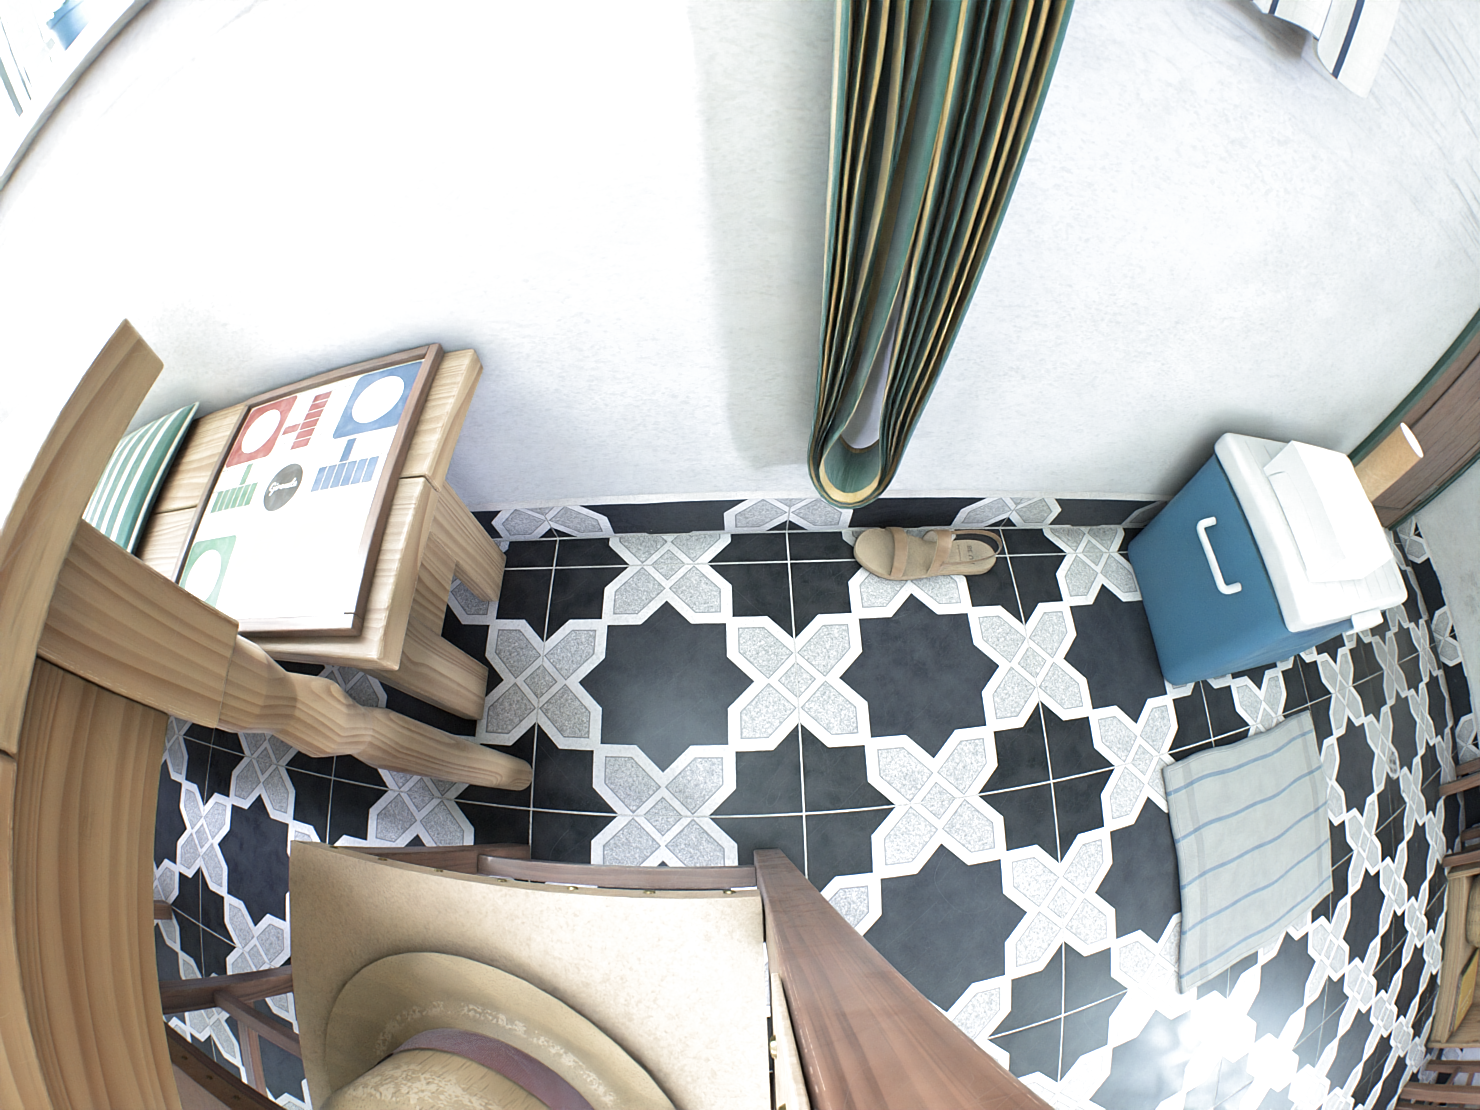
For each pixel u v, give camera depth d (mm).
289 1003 490
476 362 525
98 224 207
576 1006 250
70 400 78
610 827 696
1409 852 445
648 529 902
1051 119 296
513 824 693
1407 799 518
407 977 240
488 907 275
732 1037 239
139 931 106
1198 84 213
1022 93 210
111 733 132
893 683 791
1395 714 637
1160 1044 447
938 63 222
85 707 117
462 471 740
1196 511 676
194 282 344
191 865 579
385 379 492
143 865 128
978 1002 550
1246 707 721
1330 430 579
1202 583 667
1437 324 272
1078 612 835
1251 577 552
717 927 274
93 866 94
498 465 734
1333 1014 326
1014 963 573
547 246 430
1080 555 888
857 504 664
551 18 236
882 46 214
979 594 857
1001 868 648
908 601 854
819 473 630
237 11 123
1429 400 411
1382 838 499
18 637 58
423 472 438
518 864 518
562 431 677
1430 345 313
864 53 264
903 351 460
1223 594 615
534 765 738
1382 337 359
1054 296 472
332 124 263
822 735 757
